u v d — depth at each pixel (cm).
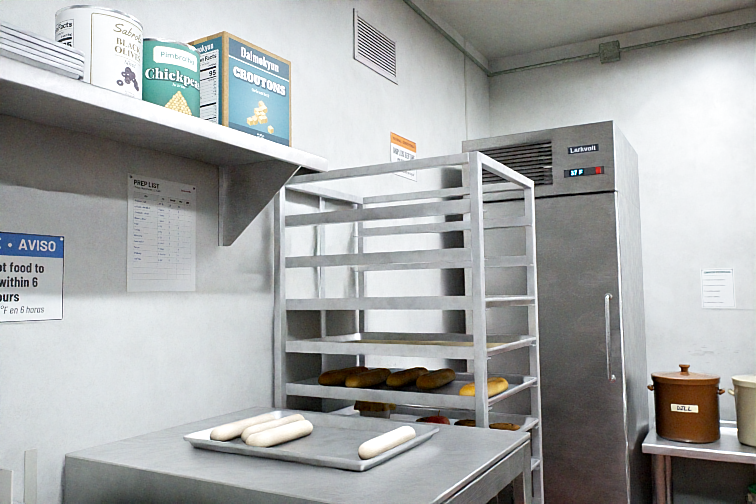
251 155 162.6
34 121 128.5
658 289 329.4
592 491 263.2
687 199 324.9
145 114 116.2
